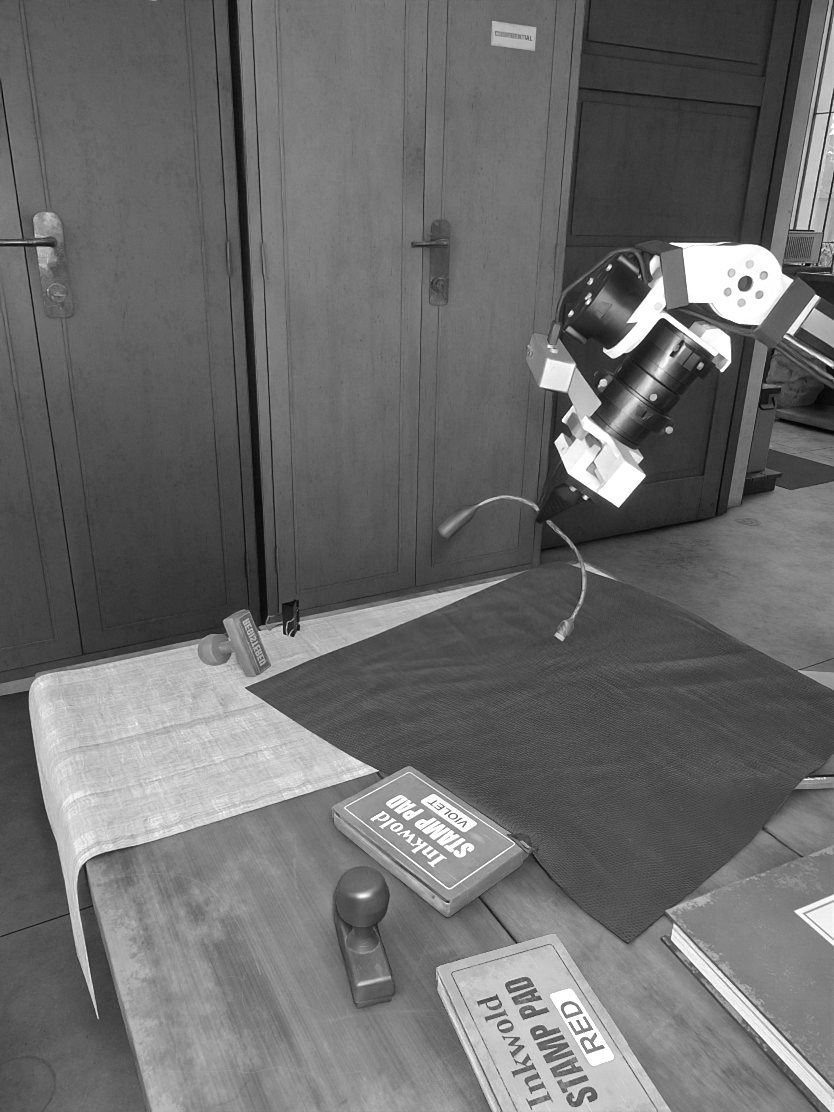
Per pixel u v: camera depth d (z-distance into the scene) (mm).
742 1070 413
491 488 2481
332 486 2225
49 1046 1246
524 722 690
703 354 673
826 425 4997
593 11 2501
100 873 526
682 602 2742
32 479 1859
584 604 903
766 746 666
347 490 2251
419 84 1975
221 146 1819
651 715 704
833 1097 389
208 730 672
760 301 648
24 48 1593
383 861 534
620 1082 389
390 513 2341
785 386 5529
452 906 494
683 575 2952
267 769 627
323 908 503
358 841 551
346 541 2303
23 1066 1216
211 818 575
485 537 2533
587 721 694
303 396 2100
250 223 1898
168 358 1912
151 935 482
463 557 2518
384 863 533
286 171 1898
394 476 2307
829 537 3340
